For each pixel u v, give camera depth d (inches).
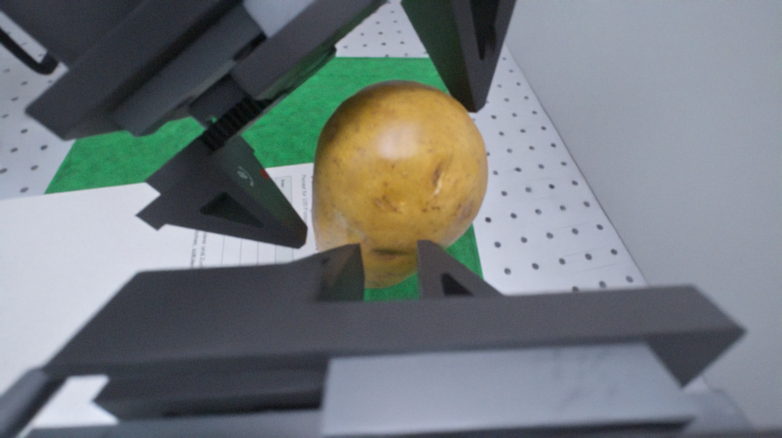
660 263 8.90
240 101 4.15
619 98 9.40
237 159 4.33
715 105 7.00
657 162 8.53
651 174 8.76
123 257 8.83
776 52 5.91
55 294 8.25
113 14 2.31
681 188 8.01
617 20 9.08
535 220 10.37
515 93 13.51
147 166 10.48
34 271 8.51
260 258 9.01
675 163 8.06
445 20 3.30
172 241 9.14
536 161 11.65
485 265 9.49
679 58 7.59
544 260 9.66
